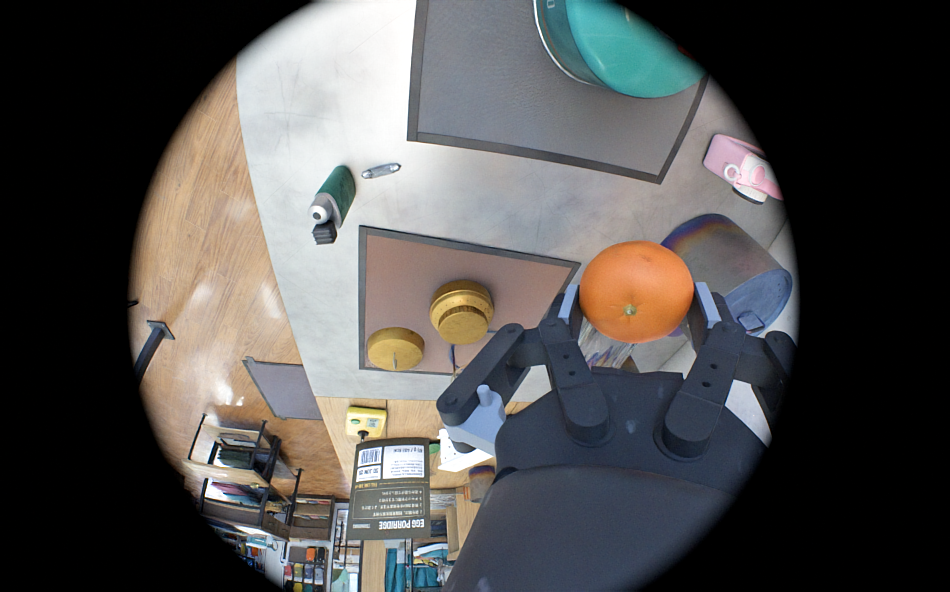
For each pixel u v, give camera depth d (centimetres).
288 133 20.3
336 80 18.3
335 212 19.3
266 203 23.9
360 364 40.5
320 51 16.9
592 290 13.8
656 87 14.1
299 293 31.2
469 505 89.2
